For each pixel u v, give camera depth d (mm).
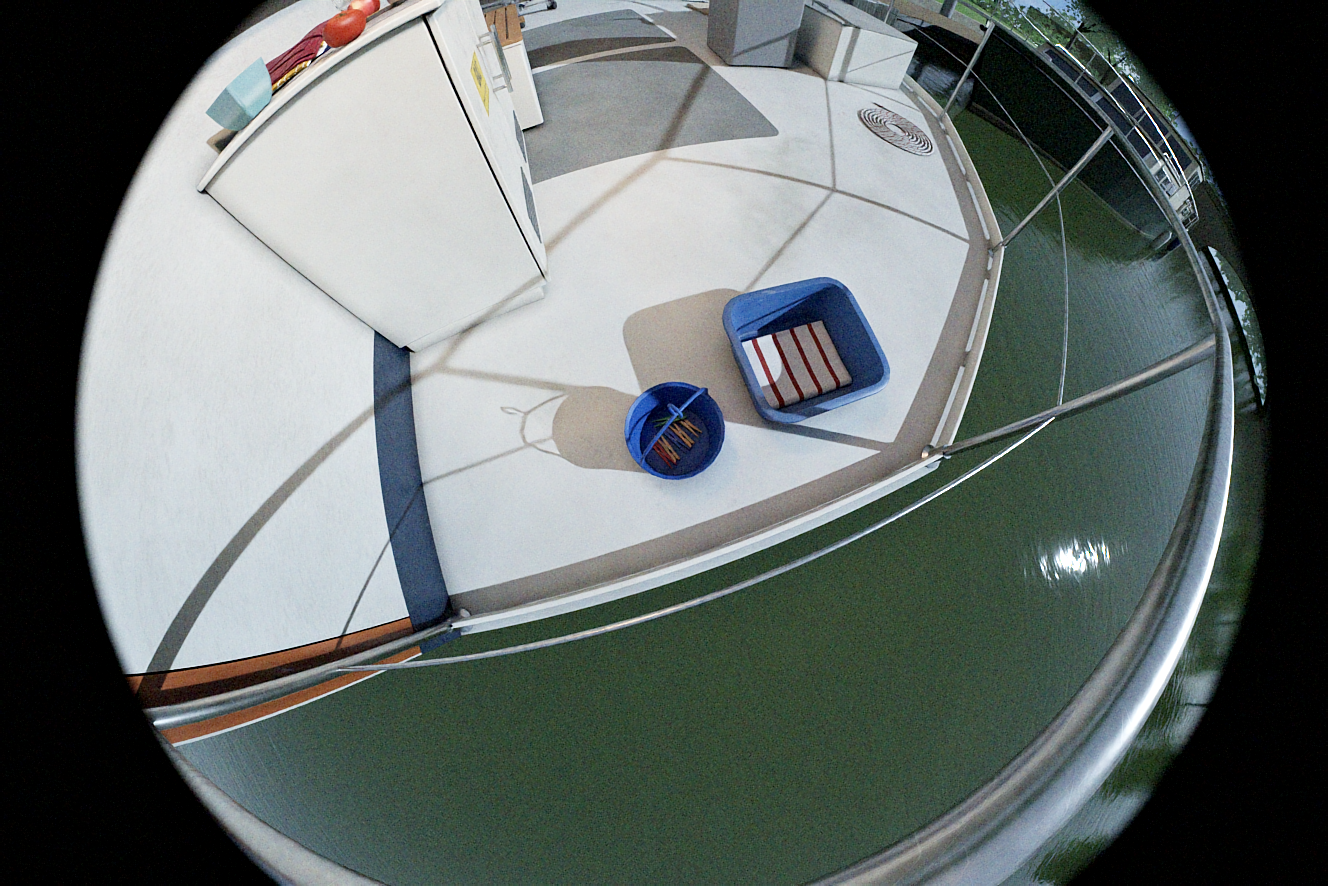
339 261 473
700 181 980
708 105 1100
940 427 805
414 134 346
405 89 269
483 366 840
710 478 781
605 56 1253
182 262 148
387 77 235
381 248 508
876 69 1121
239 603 210
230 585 205
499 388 827
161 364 137
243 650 185
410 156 377
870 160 1040
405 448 741
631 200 959
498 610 702
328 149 276
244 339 300
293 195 296
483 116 417
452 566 732
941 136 1145
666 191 968
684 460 786
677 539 752
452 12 248
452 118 355
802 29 1088
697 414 803
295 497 376
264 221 290
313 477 428
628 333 856
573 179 989
